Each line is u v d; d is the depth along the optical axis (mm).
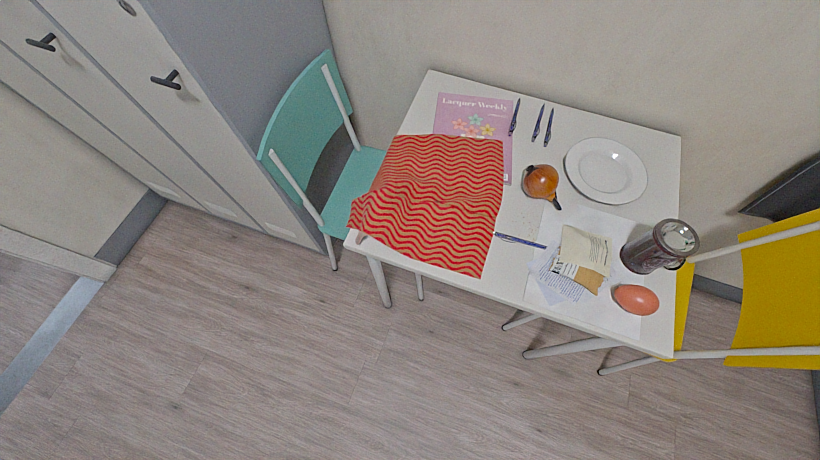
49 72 759
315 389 1245
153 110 748
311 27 818
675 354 866
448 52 840
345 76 1036
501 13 714
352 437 1184
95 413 1199
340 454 1163
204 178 1056
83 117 942
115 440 1166
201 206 1409
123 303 1360
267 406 1219
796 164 787
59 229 1175
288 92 768
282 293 1390
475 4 716
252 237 1490
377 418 1210
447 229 688
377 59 935
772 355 660
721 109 734
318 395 1237
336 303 1378
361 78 1020
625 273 666
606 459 1173
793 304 689
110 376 1249
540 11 685
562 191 745
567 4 657
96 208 1270
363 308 1371
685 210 1045
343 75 1035
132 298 1369
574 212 720
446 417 1216
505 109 833
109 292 1377
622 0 621
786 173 816
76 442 1162
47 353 1277
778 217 882
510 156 773
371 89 1047
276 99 780
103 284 1390
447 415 1219
